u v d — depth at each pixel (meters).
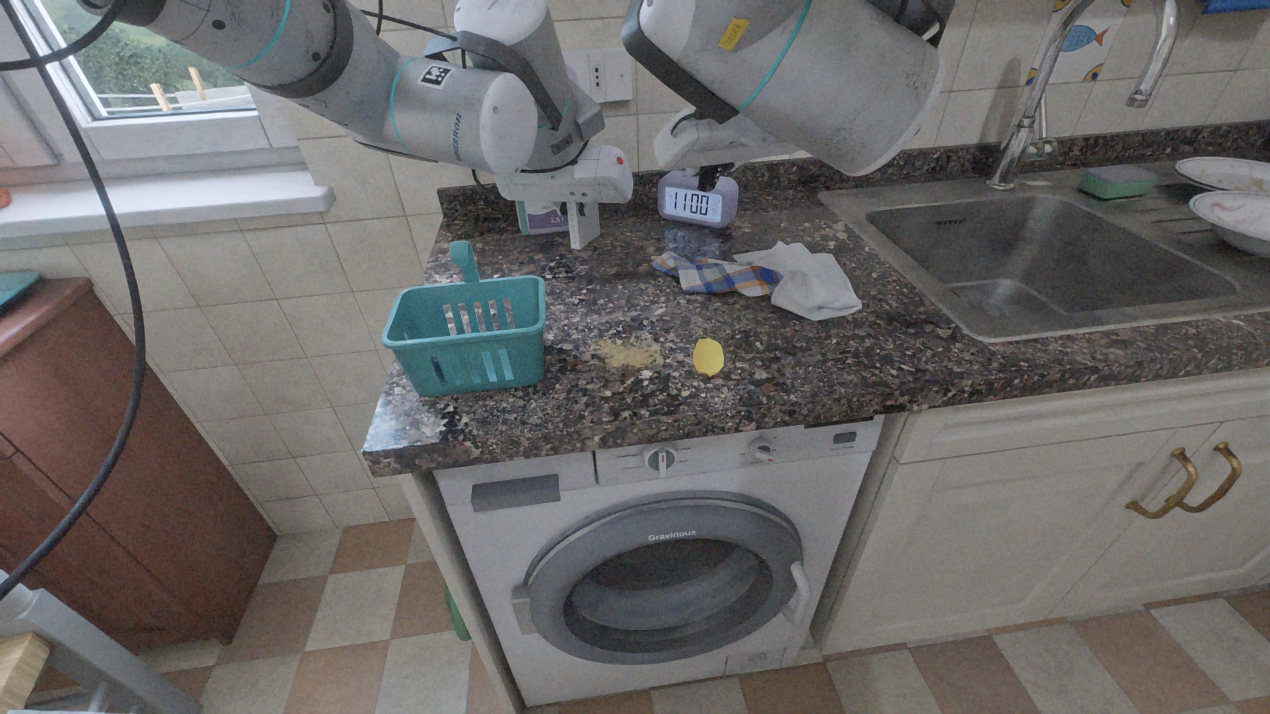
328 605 1.361
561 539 0.803
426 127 0.545
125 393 1.076
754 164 1.033
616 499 0.748
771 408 0.583
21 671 0.825
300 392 1.238
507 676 1.048
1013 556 0.955
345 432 1.331
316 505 1.474
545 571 0.780
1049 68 0.893
